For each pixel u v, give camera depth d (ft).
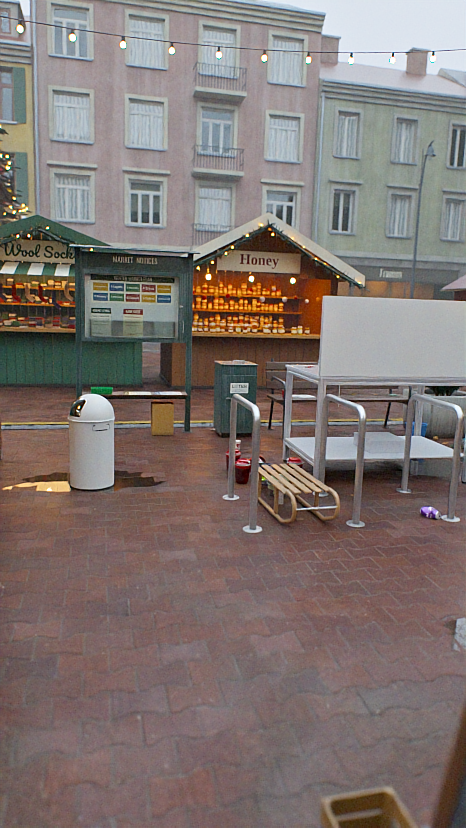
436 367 15.610
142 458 18.124
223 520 13.002
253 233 31.591
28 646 7.981
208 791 5.680
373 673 7.631
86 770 5.882
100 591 9.584
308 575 10.420
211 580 10.109
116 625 8.578
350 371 15.123
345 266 33.237
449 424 22.529
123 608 9.068
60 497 14.198
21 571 10.205
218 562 10.836
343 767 6.034
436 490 15.785
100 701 6.922
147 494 14.643
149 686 7.221
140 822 5.310
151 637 8.298
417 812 5.518
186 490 15.069
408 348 15.349
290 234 32.224
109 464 15.009
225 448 19.795
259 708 6.886
